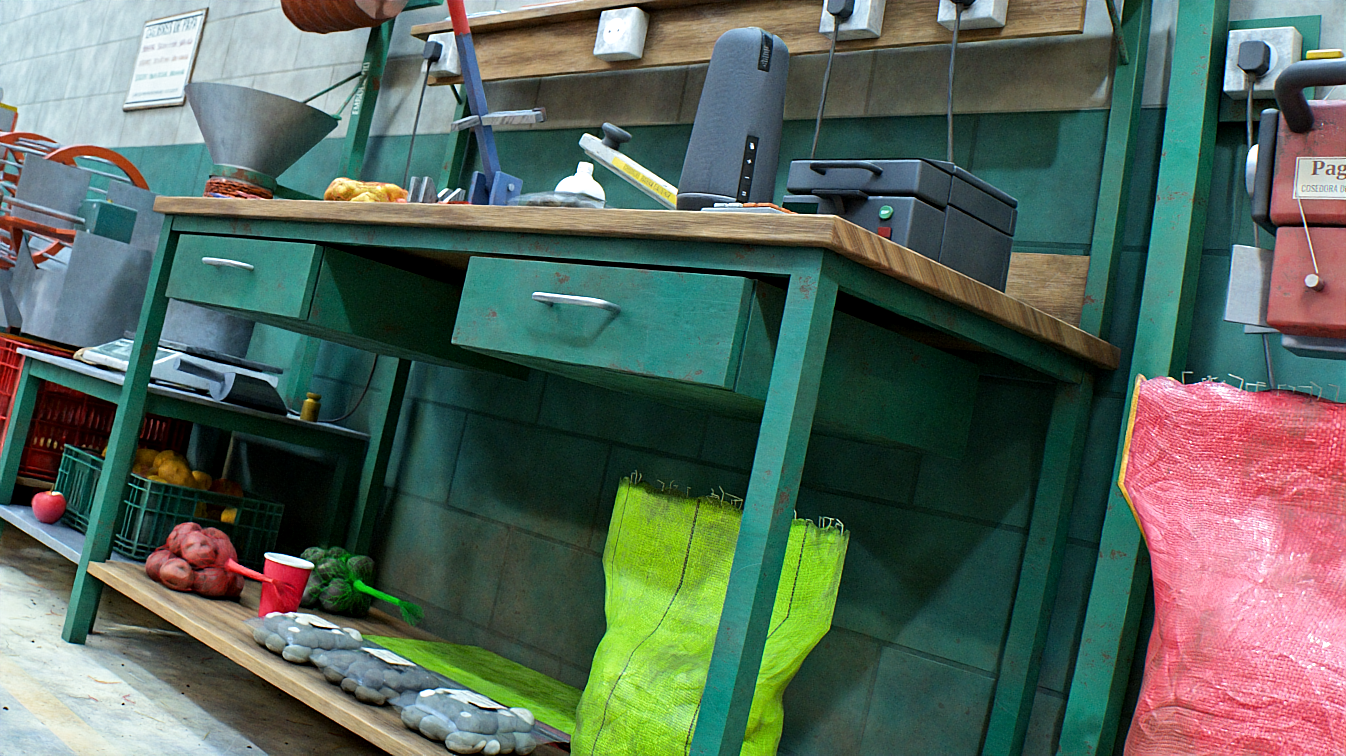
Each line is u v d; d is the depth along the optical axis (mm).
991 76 1934
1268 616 1036
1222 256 1584
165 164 4196
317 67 3584
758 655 1308
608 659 1579
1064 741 1529
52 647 2415
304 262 2143
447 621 2623
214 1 4206
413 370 2920
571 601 2371
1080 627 1619
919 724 1768
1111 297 1670
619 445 2376
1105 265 1670
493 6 3013
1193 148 1581
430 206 1879
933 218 1535
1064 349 1588
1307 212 1115
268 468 3288
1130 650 1524
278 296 2182
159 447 3400
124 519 2797
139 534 2740
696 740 1310
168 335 2986
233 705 2310
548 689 2139
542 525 2481
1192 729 1033
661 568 1652
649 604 1629
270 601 2305
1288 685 977
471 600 2583
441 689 1766
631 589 1667
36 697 2059
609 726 1525
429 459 2798
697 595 1595
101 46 4886
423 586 2709
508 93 2892
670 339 1479
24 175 3601
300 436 2846
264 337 3458
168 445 3413
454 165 2920
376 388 3013
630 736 1497
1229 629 1049
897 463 1910
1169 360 1546
